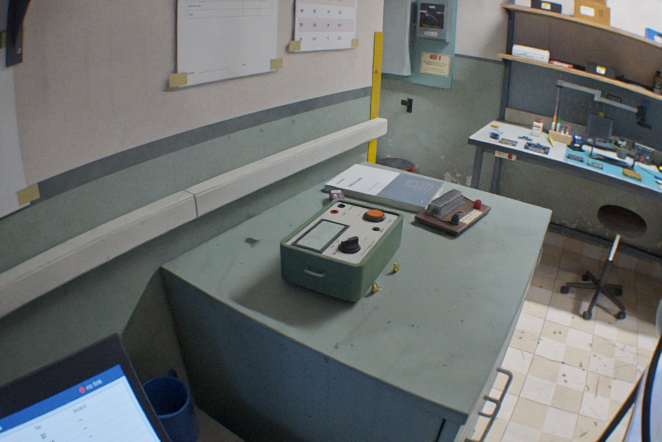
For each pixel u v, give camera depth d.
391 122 3.167
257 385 0.575
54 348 0.460
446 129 2.946
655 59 1.905
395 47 2.758
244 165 0.718
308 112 0.831
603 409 1.404
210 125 0.628
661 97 1.776
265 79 0.701
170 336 0.660
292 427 0.570
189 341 0.646
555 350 1.801
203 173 0.643
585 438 1.281
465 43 2.640
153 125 0.537
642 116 1.958
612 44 2.062
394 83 3.040
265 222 0.746
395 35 2.724
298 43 0.737
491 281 0.599
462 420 0.383
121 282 0.552
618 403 1.413
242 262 0.626
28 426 0.301
